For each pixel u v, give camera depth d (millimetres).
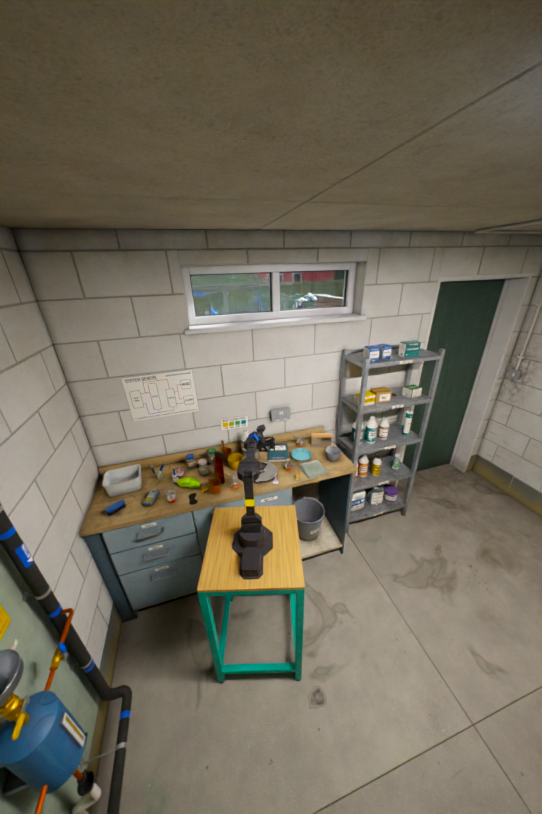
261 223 1394
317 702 1506
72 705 1169
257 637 1785
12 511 1029
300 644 1417
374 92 393
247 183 770
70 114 422
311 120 461
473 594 1980
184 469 1935
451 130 510
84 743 902
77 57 314
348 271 1972
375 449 2155
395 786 1255
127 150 547
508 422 2717
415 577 2101
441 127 498
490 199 1048
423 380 2647
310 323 1875
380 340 2119
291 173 703
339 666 1641
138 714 1486
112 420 1783
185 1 254
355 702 1502
